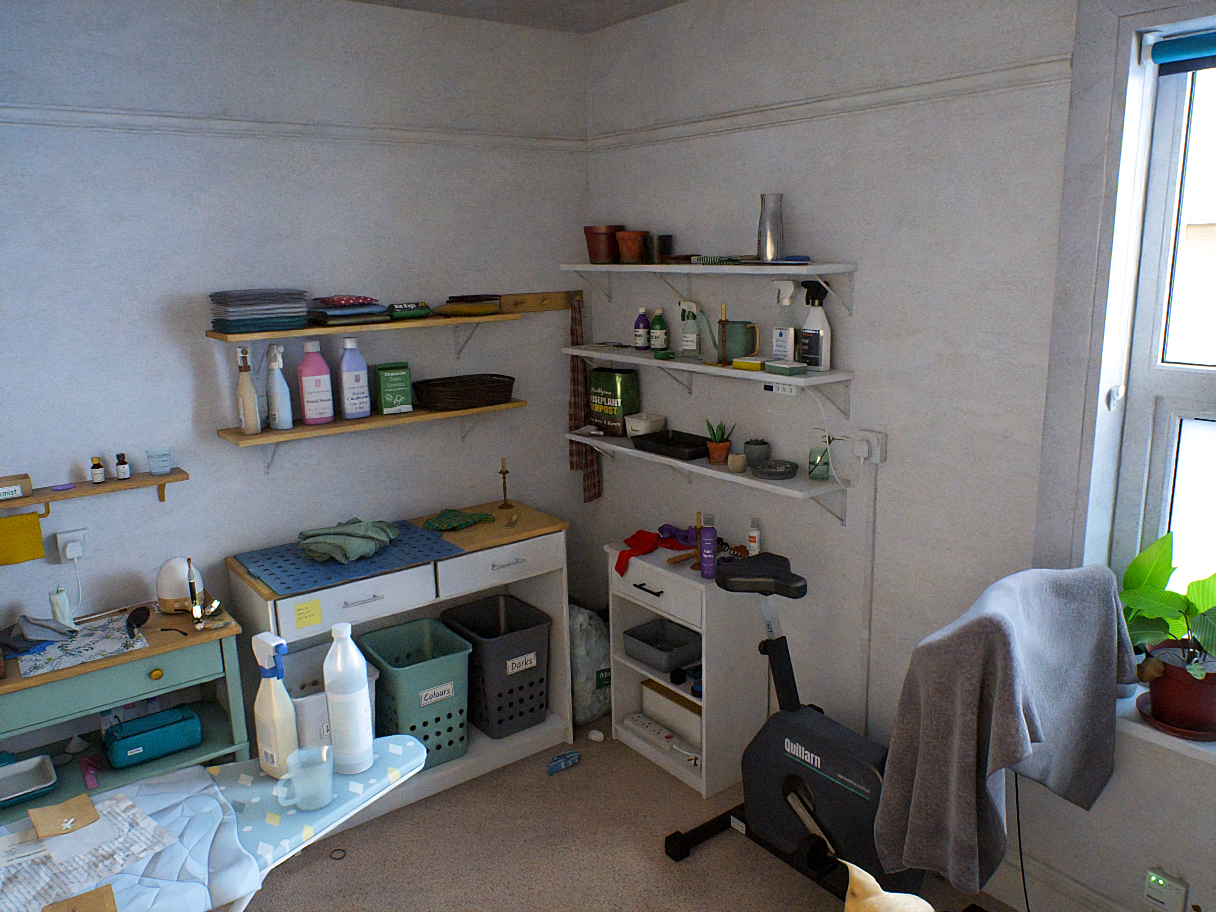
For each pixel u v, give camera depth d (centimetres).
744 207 299.1
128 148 265.1
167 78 268.2
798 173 279.7
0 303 252.5
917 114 245.4
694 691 307.3
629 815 302.4
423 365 331.7
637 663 332.9
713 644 300.4
